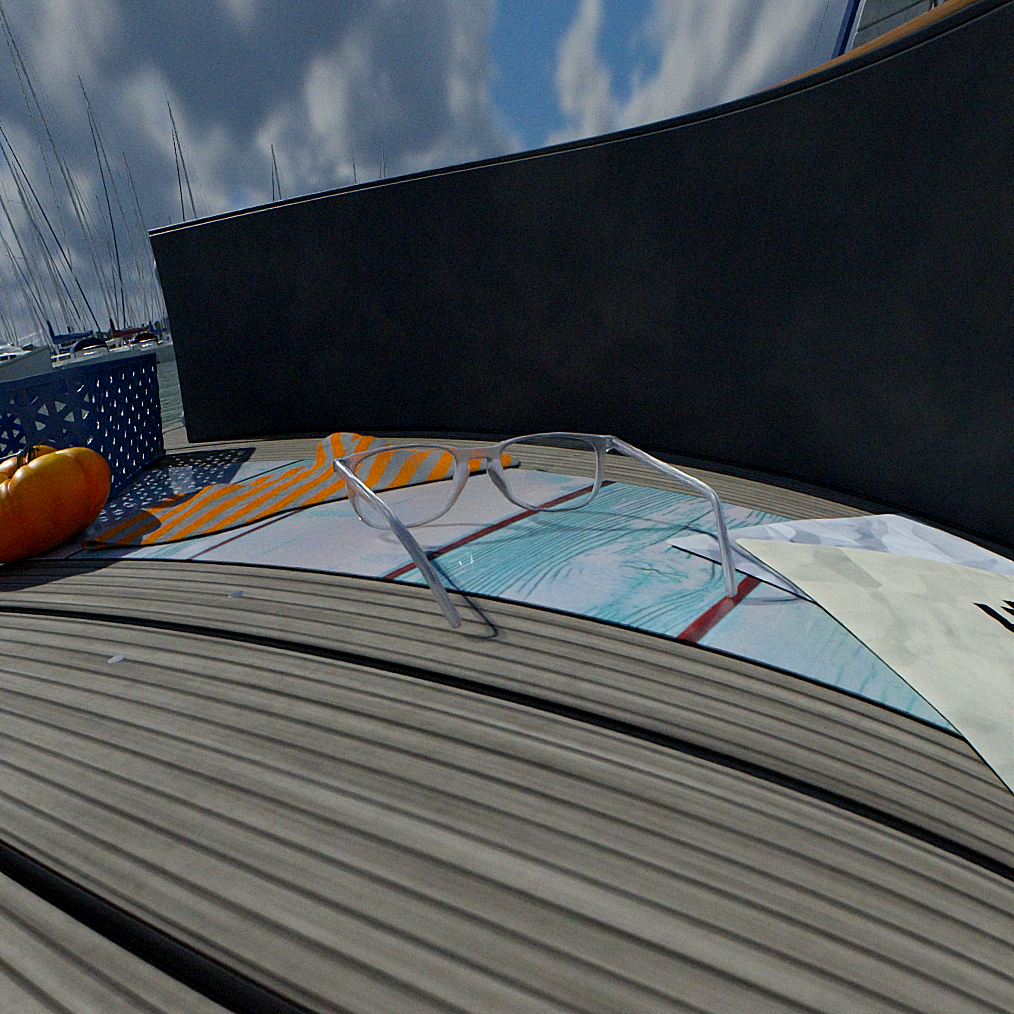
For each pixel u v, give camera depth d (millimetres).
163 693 243
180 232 513
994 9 287
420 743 211
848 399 395
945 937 158
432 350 510
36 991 156
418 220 431
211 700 236
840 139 318
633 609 268
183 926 167
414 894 171
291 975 157
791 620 266
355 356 540
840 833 182
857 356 372
